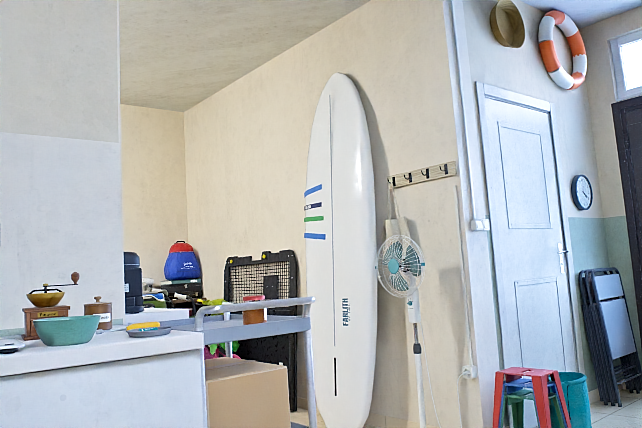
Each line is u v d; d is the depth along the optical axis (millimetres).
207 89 5260
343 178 3677
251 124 4857
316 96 4159
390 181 3525
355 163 3607
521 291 3376
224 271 5082
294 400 4091
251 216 4821
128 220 5390
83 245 1803
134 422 1262
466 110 3254
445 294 3192
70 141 1820
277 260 4439
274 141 4575
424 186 3332
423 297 3317
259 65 4752
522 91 3694
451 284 3161
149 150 5620
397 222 3404
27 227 1704
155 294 4663
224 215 5185
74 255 1781
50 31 1823
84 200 1824
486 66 3456
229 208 5117
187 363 1362
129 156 5480
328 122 3877
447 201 3197
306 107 4251
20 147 1720
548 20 3889
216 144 5338
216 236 5295
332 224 3721
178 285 5308
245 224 4894
